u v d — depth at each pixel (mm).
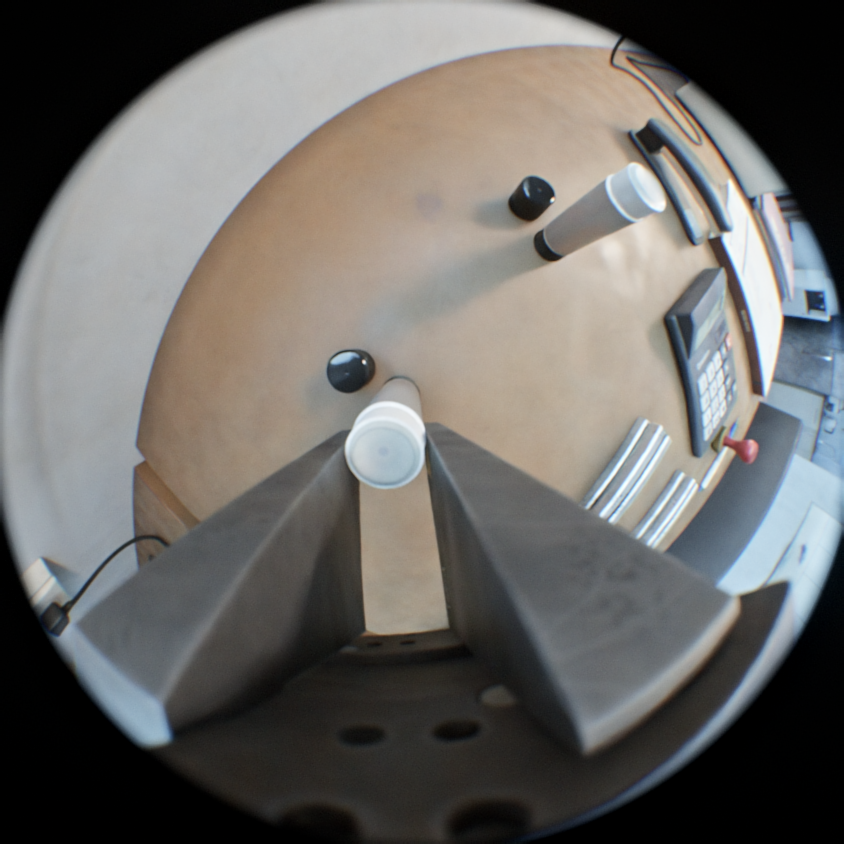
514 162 112
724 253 103
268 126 69
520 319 149
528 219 125
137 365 128
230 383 154
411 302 145
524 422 170
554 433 174
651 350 156
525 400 166
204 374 150
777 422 133
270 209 117
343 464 69
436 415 167
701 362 143
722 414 158
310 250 131
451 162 113
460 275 140
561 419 171
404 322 148
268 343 147
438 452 58
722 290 107
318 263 134
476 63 65
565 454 180
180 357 144
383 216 126
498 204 125
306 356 152
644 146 80
